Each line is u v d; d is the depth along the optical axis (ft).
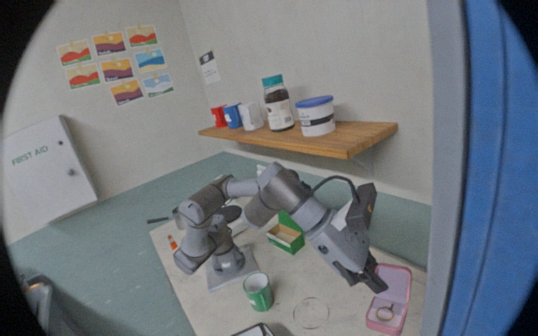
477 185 0.300
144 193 4.381
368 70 1.904
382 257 2.548
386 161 2.118
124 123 3.983
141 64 3.953
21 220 3.239
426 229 2.044
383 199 2.308
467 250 0.342
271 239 3.277
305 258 2.960
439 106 0.300
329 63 2.176
